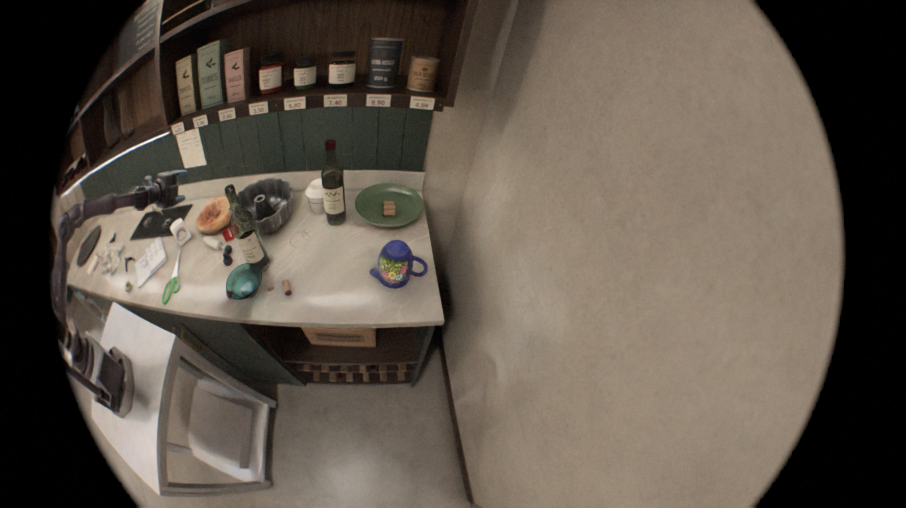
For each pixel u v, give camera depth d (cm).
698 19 9.9
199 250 64.4
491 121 83.2
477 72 74.0
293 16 44.2
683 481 13.3
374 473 98.8
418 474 103.2
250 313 57.4
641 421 26.2
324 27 51.0
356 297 69.4
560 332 50.6
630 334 32.5
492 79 76.5
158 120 38.9
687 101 19.0
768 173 9.5
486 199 90.3
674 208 25.1
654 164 27.6
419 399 133.9
